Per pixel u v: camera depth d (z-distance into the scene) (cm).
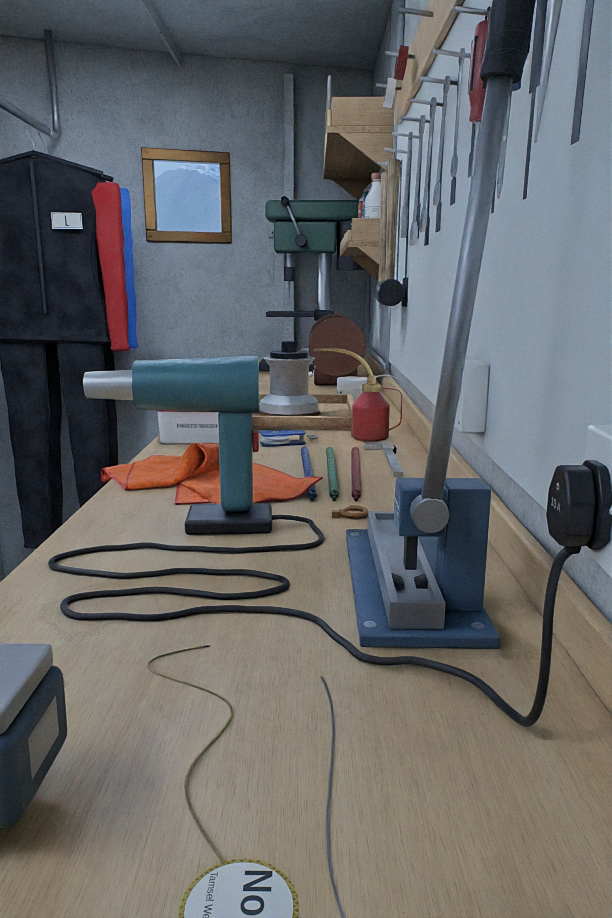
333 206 245.7
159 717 49.6
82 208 230.1
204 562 77.5
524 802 41.7
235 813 40.7
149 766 44.6
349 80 278.2
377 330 252.9
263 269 287.2
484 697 52.2
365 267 243.5
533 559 66.9
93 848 38.3
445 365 56.0
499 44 49.7
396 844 38.5
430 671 55.6
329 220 248.6
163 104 263.6
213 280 283.3
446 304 111.5
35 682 39.6
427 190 117.8
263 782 43.2
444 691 52.9
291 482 108.5
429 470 58.1
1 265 234.5
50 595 69.2
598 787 43.1
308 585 71.6
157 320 281.5
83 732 48.0
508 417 75.7
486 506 60.6
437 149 121.5
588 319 54.1
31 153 227.1
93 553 80.1
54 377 256.3
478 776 43.8
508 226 76.6
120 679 54.4
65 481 287.7
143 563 77.2
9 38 246.9
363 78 279.4
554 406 61.4
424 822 40.1
